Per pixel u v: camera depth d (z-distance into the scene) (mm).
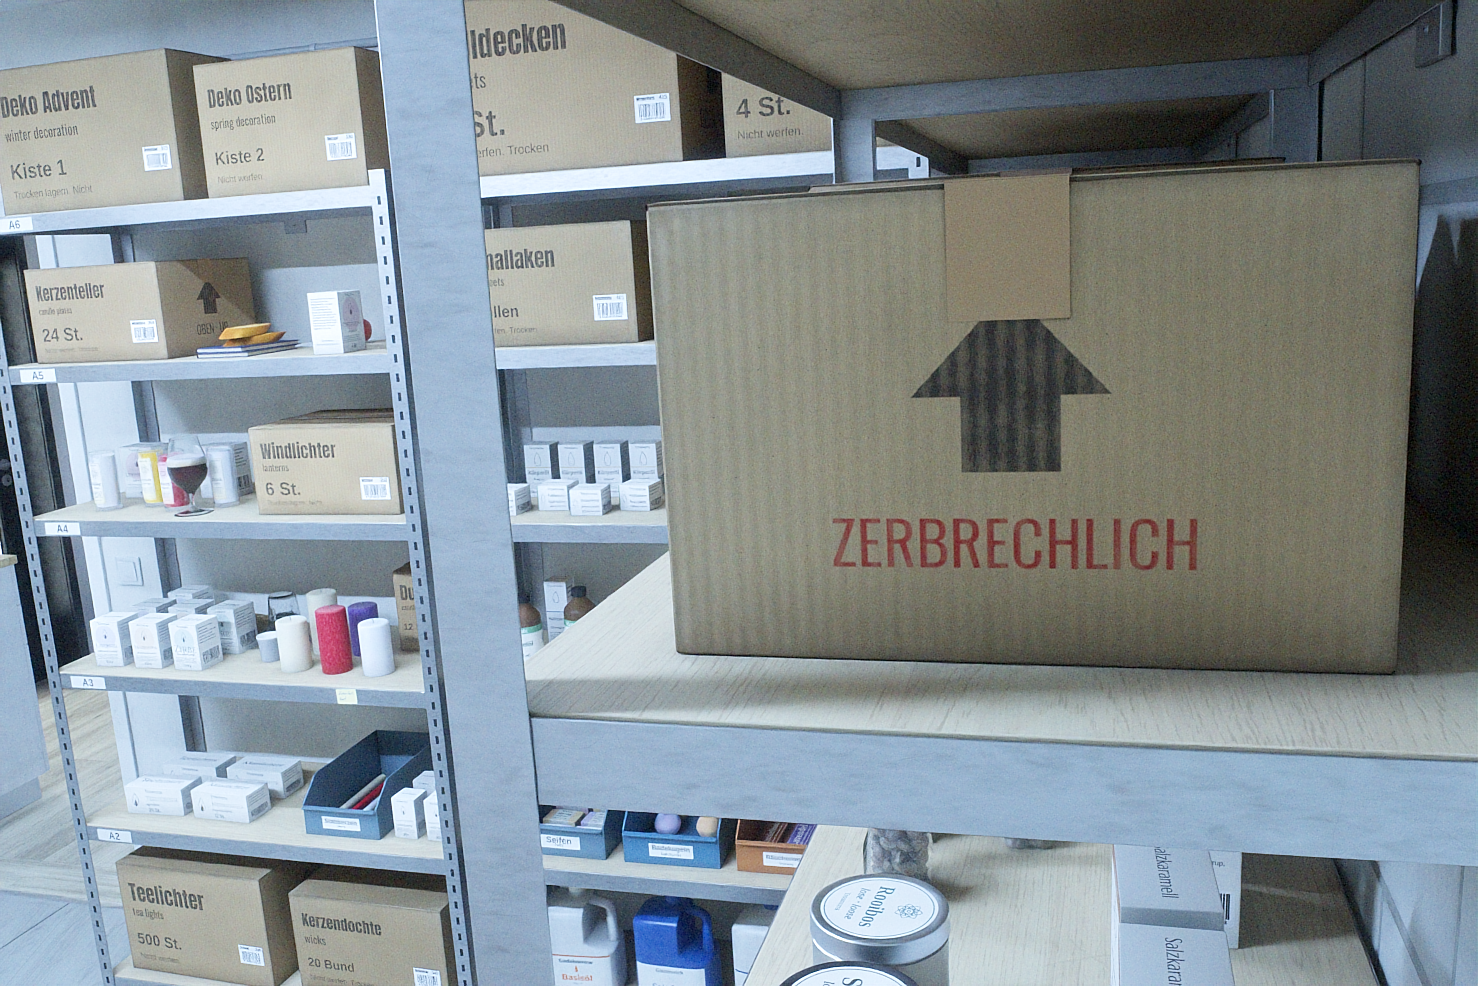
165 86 2634
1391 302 464
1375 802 426
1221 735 445
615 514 2635
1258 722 455
